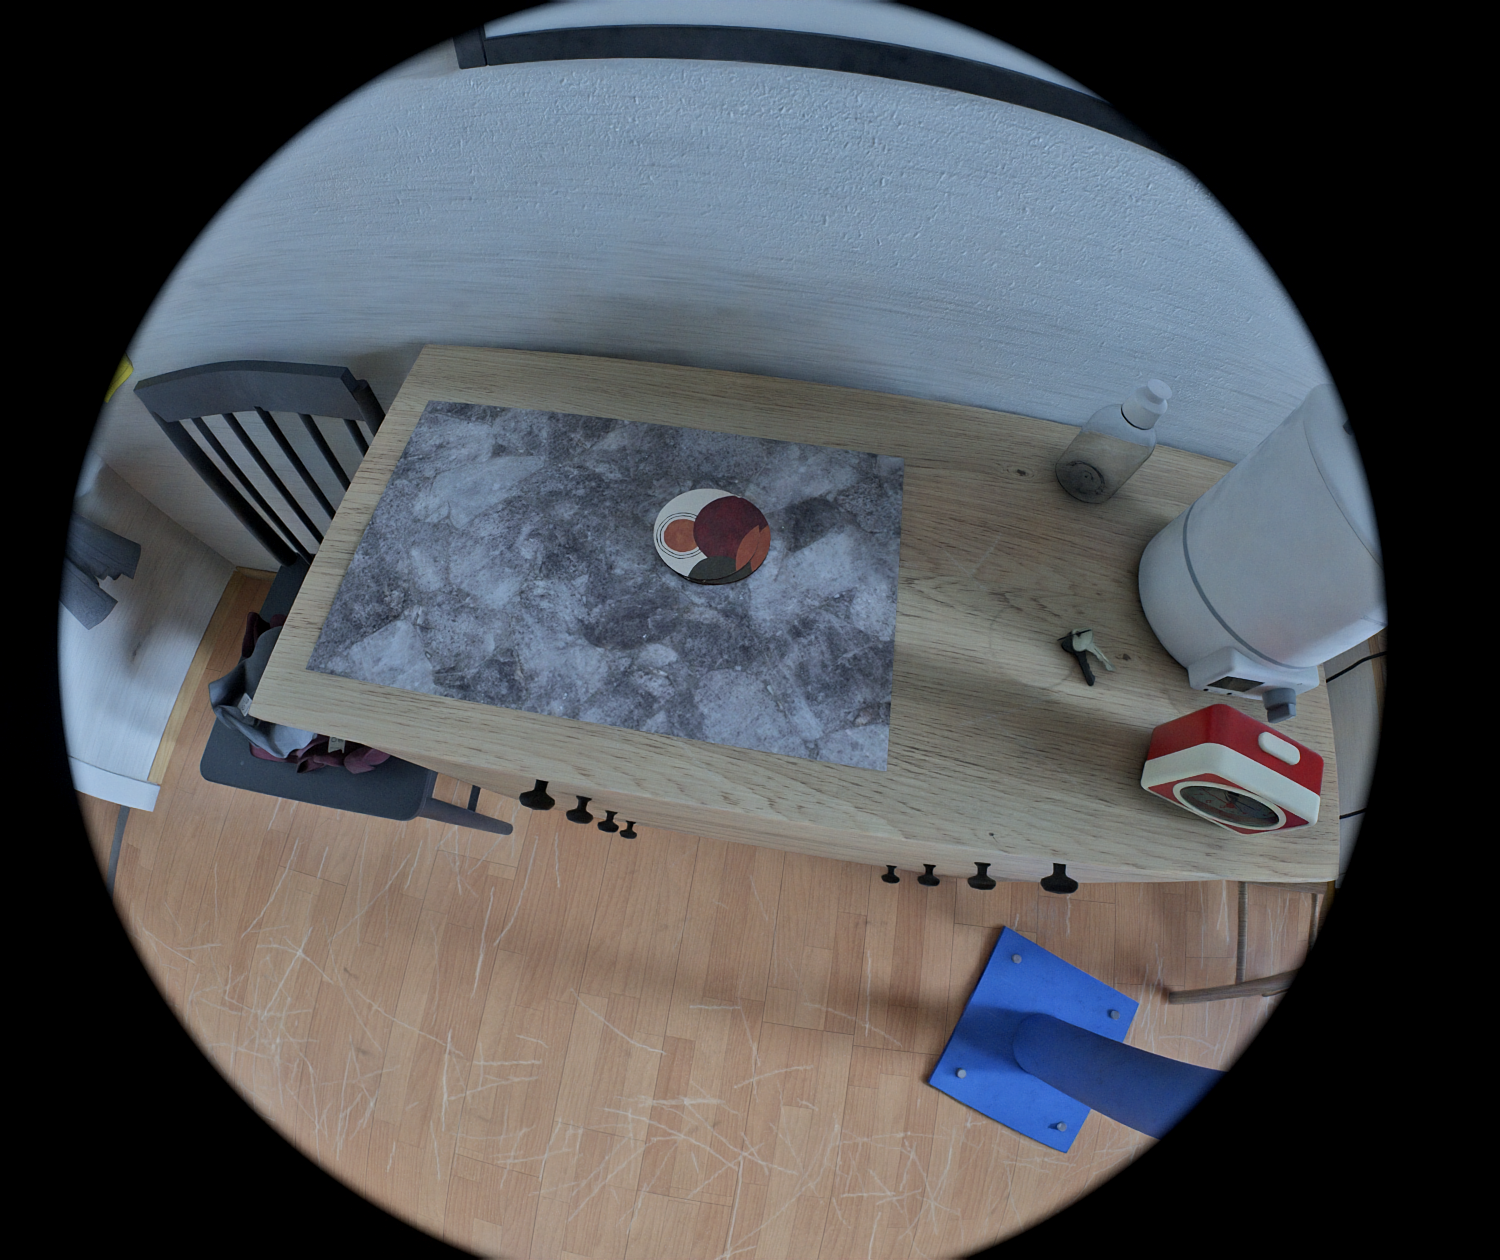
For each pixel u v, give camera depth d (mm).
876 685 474
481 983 1144
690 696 469
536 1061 1089
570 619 495
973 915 1200
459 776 789
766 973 1160
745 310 553
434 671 476
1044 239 429
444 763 634
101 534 916
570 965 1162
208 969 1122
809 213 452
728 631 491
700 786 444
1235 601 395
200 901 1180
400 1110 1040
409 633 489
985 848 426
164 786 1279
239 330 649
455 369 608
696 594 504
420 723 461
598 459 559
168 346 676
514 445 566
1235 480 392
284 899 1193
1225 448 579
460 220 496
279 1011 1101
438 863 1234
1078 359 528
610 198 463
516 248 520
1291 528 334
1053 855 424
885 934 1187
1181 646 460
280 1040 1077
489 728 460
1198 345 477
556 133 414
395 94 378
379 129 409
